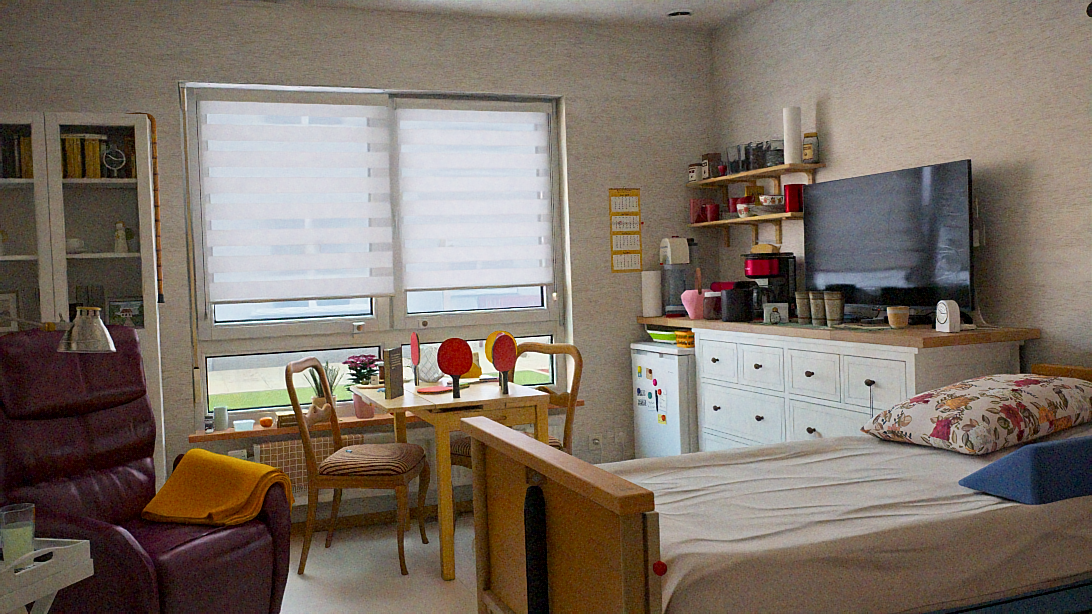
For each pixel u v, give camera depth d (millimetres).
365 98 4692
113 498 3188
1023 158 3536
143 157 4135
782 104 4920
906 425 2876
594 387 5292
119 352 3322
